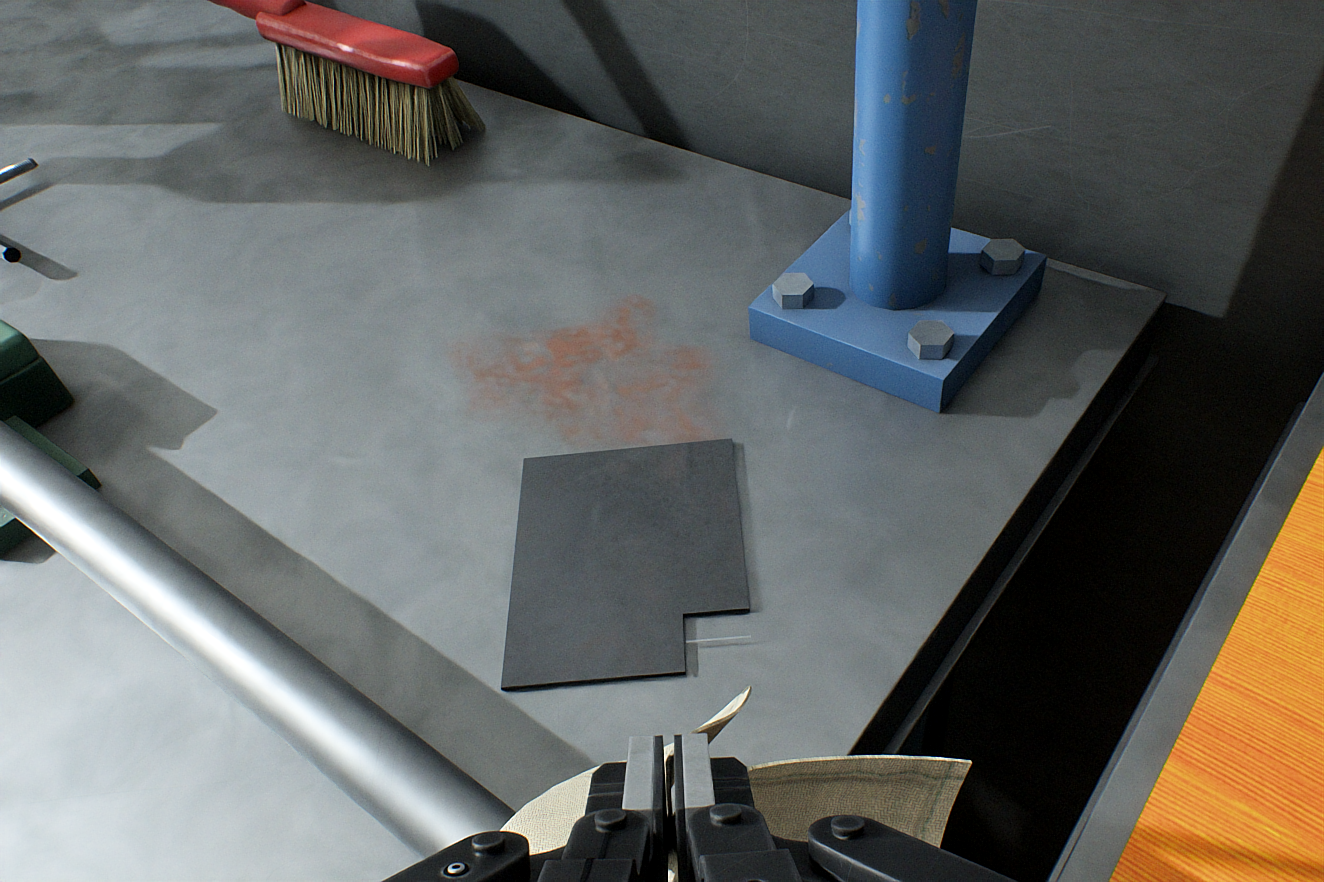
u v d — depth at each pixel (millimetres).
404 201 615
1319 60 404
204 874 340
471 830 283
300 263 582
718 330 502
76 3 880
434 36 729
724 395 469
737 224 562
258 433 486
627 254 554
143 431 496
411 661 388
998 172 516
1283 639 354
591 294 533
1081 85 463
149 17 848
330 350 524
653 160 617
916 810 244
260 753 369
